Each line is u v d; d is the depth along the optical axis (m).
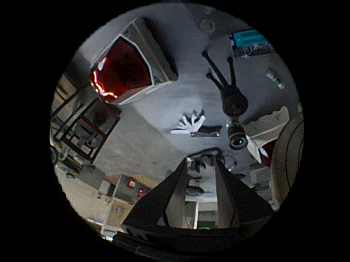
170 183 0.076
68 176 3.003
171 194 0.065
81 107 1.558
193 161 0.390
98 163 3.727
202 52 0.156
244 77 0.176
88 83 1.114
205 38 0.143
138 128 1.746
